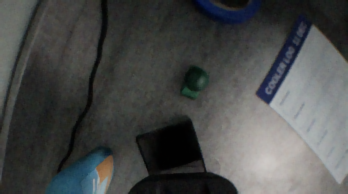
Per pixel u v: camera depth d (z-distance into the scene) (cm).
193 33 23.8
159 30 25.1
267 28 19.3
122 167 36.8
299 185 27.9
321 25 14.4
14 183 40.4
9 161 34.6
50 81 32.6
